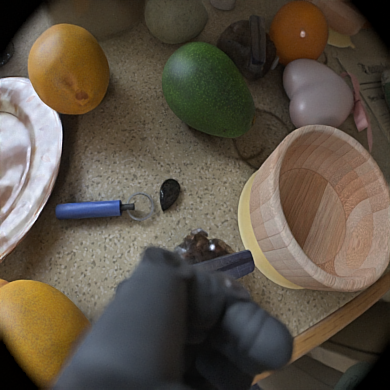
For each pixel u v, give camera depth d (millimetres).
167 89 184
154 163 205
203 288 50
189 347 71
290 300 184
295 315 181
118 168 199
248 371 57
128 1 277
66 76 150
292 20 212
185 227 191
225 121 181
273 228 137
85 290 164
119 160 201
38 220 174
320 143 175
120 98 223
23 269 160
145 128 216
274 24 232
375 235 157
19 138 185
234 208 203
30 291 114
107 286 167
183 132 221
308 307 184
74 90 157
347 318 185
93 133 206
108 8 267
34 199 162
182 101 178
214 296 51
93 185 191
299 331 177
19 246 165
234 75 171
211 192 205
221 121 181
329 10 272
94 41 166
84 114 211
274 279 186
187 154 213
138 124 216
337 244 178
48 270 164
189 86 168
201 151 217
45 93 153
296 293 187
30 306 106
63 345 103
